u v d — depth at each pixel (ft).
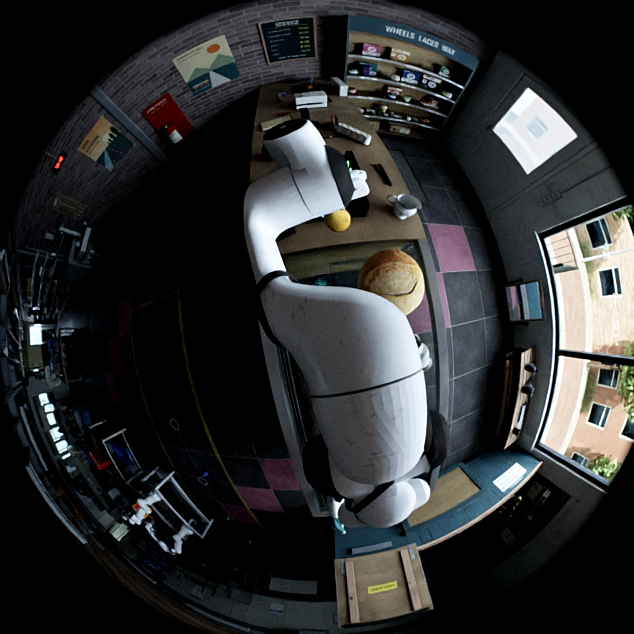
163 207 5.548
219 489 5.588
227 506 5.598
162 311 5.558
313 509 2.370
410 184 5.362
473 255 5.361
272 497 5.544
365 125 2.307
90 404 5.832
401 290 1.986
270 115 2.334
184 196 5.526
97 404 5.779
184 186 5.525
